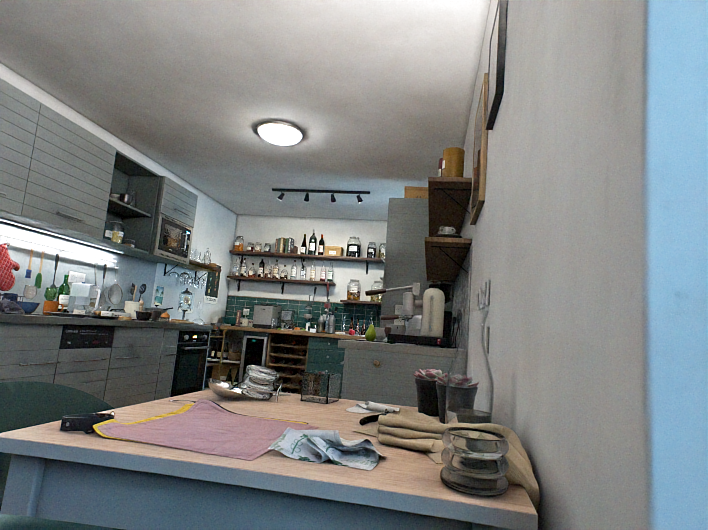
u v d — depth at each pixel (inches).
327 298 229.01
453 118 127.54
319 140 149.33
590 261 21.50
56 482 28.44
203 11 92.27
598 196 20.95
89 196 133.07
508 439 32.14
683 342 15.55
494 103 59.01
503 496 24.00
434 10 86.64
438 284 102.78
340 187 196.21
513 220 43.45
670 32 17.15
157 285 189.16
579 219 23.50
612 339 18.45
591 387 20.52
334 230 250.19
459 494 23.70
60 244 139.85
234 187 208.73
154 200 165.05
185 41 102.59
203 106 132.52
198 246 219.98
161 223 166.04
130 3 91.99
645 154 16.71
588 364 21.04
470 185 94.03
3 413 43.50
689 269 15.86
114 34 102.50
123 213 162.07
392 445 32.88
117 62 113.61
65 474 28.41
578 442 21.90
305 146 155.17
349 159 163.61
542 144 33.06
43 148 117.33
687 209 16.15
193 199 186.34
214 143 159.18
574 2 27.18
